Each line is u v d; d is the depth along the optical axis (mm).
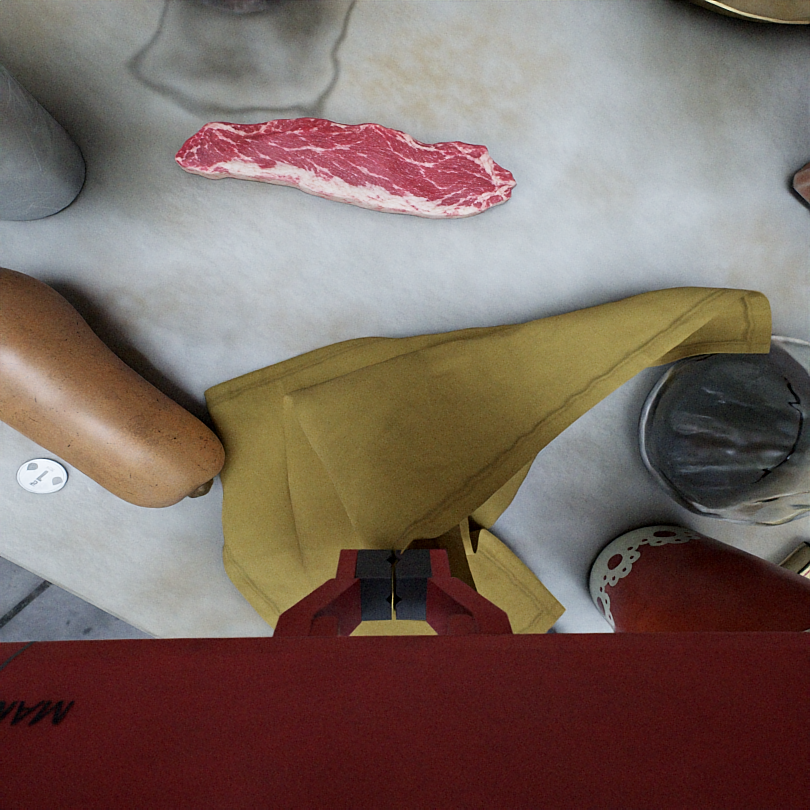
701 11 254
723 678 97
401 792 77
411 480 181
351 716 89
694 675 98
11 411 189
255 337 243
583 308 265
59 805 75
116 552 246
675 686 95
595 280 264
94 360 197
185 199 231
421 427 200
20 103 171
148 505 211
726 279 274
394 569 150
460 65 241
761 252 275
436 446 197
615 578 253
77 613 1129
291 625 120
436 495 178
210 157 222
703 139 263
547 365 230
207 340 240
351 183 232
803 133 270
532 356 230
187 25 222
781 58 263
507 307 259
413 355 222
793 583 194
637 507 283
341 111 236
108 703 91
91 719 88
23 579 1103
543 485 273
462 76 242
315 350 246
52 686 95
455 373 219
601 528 281
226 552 245
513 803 75
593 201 258
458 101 243
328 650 103
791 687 96
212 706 91
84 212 226
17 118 169
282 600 253
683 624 198
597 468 277
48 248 226
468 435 206
